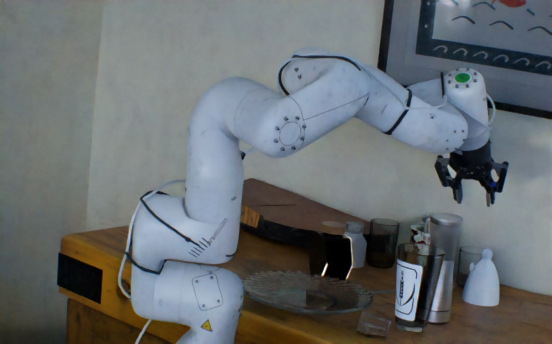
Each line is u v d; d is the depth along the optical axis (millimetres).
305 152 2516
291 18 2514
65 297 3061
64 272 2114
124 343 2037
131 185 2930
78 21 2894
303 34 2494
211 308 1475
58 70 2872
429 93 1627
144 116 2875
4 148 2769
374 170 2389
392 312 1880
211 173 1409
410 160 2324
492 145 2186
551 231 2107
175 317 1492
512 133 2152
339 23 2423
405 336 1747
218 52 2677
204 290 1478
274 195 2466
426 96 1622
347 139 2432
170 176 2824
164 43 2804
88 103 2990
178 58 2773
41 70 2821
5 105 2743
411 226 2176
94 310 2094
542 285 2128
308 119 1377
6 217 2820
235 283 1496
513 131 2150
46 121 2874
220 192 1419
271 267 2105
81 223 3059
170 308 1483
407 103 1525
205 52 2707
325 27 2450
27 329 2957
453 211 2260
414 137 1550
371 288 2030
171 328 1921
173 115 2800
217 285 1482
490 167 1752
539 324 1857
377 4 2349
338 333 1728
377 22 2353
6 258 2846
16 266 2882
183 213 1446
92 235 2130
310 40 2482
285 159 2558
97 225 3042
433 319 1827
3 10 2670
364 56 2384
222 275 1497
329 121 1401
